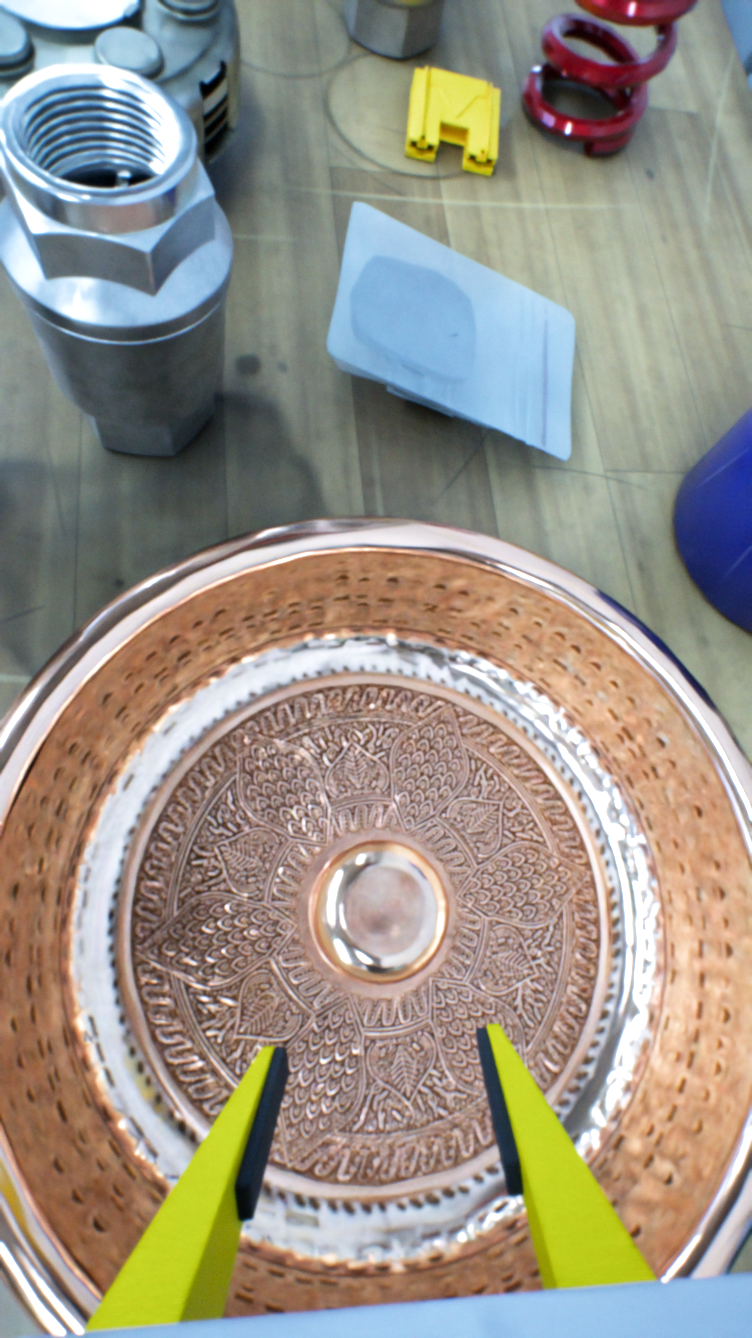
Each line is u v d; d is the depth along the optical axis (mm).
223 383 241
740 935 181
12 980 154
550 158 305
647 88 302
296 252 264
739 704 237
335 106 292
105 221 149
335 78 297
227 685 206
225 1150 94
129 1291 72
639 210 304
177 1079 175
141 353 177
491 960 197
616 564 246
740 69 349
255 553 180
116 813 190
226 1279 83
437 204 284
